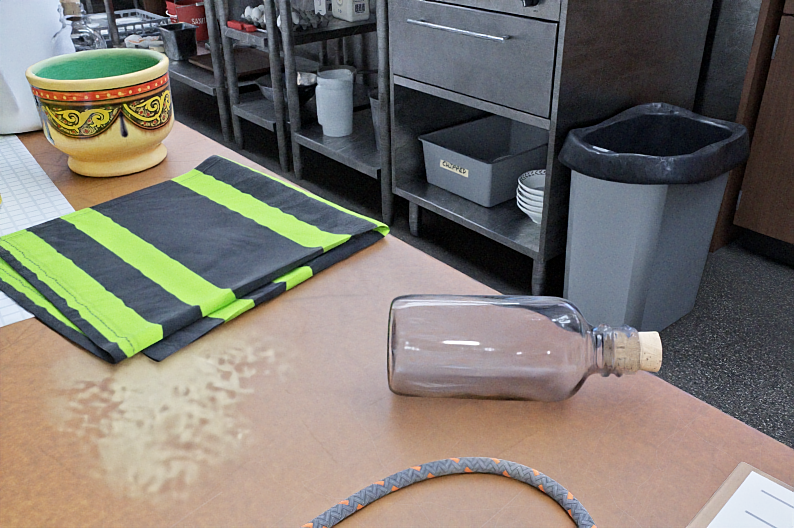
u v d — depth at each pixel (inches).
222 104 121.19
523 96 67.64
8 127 21.82
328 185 107.11
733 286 79.88
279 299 13.50
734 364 67.50
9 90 20.86
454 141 90.89
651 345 10.34
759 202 81.10
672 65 75.40
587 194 66.07
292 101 102.91
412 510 9.03
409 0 75.47
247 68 130.31
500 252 87.74
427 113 87.64
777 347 69.75
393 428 10.35
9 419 10.65
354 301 13.40
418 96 85.65
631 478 9.44
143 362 11.80
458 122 91.77
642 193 61.33
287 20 97.48
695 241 68.87
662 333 72.13
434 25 71.42
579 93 66.61
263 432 10.32
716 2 76.75
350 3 110.88
